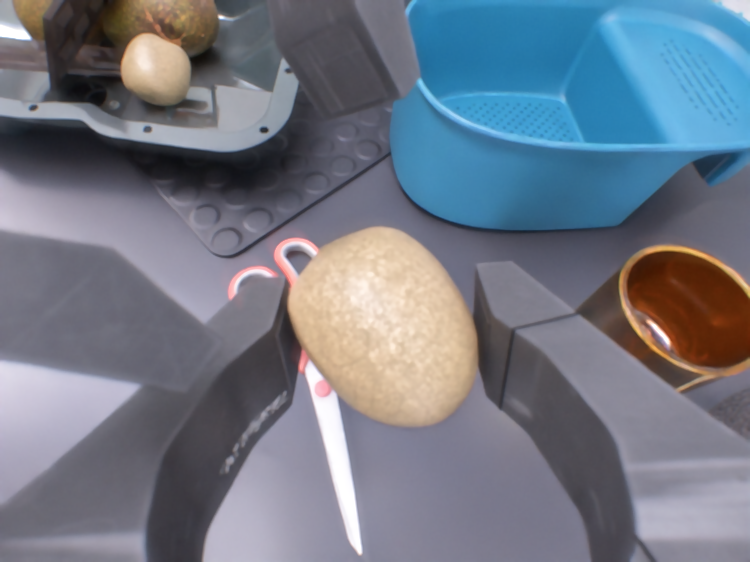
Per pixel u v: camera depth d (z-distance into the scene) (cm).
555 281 35.4
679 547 5.5
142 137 32.6
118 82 38.8
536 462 28.7
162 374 6.0
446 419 29.8
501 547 26.4
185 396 8.2
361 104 10.2
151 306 5.9
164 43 34.1
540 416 9.2
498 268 10.9
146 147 39.4
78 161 38.8
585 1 38.1
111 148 39.7
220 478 9.0
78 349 5.3
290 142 40.6
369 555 25.8
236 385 9.2
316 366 10.2
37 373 29.9
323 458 28.2
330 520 26.6
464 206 34.6
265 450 28.3
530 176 31.0
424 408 9.4
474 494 27.7
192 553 7.8
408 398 9.2
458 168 31.6
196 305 32.8
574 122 43.7
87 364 5.3
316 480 27.6
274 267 34.7
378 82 9.6
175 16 38.2
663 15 39.0
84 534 6.3
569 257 36.5
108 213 36.3
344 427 29.2
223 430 9.0
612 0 38.3
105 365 5.5
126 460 7.2
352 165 39.6
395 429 29.3
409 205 38.3
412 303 9.1
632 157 29.8
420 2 34.1
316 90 10.6
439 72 41.4
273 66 41.4
